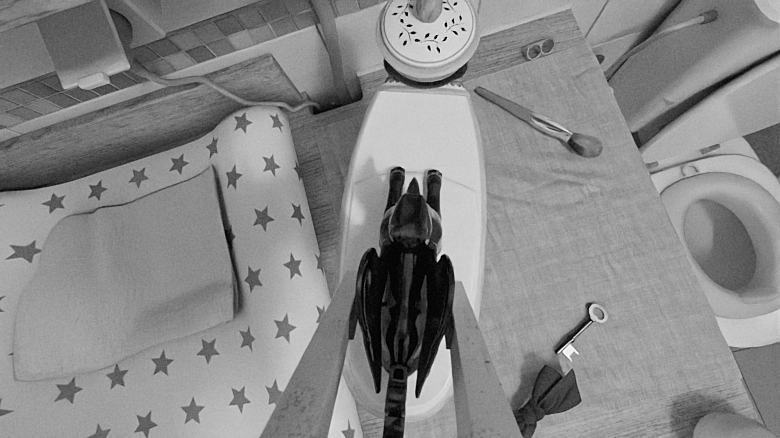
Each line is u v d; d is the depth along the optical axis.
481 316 0.436
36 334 0.425
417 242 0.137
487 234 0.453
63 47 0.266
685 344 0.403
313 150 0.506
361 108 0.510
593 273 0.430
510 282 0.439
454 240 0.198
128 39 0.296
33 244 0.484
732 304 0.793
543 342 0.422
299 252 0.417
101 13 0.262
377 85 0.514
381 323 0.170
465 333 0.129
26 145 0.449
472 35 0.187
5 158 0.462
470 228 0.198
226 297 0.416
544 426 0.405
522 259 0.443
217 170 0.471
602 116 0.462
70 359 0.434
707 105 0.579
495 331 0.430
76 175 0.545
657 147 0.732
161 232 0.472
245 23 0.385
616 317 0.418
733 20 0.470
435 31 0.183
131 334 0.439
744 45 0.476
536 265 0.439
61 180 0.546
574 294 0.428
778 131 0.978
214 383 0.431
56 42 0.266
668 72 0.599
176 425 0.428
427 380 0.185
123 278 0.454
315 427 0.091
